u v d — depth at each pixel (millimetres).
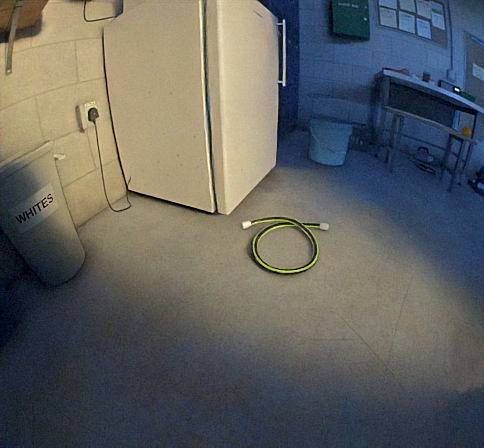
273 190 1004
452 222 749
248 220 811
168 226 790
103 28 547
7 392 177
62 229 502
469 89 939
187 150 691
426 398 222
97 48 580
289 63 1477
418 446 131
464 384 192
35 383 247
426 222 761
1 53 224
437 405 192
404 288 499
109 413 257
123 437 219
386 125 1710
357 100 1732
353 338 408
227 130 609
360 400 280
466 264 515
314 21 1437
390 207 871
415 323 397
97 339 404
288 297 527
